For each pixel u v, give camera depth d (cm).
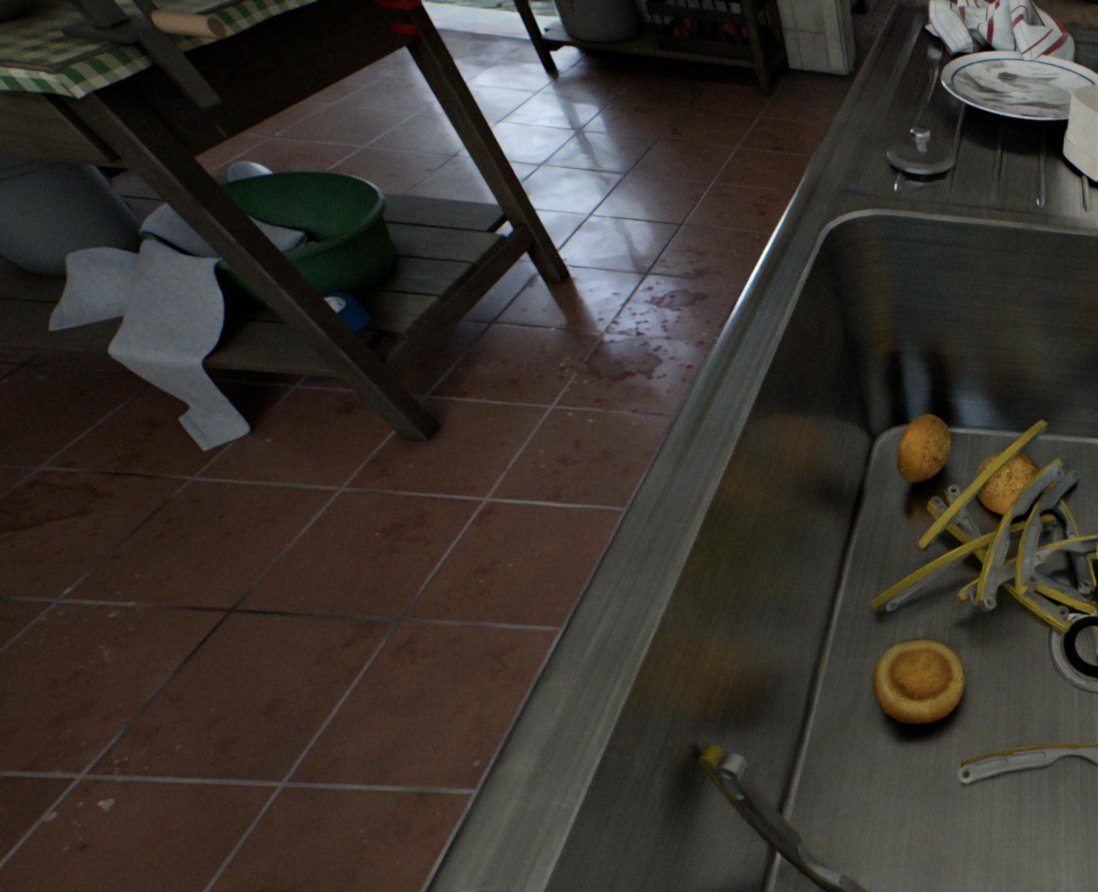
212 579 120.2
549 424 151.5
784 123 262.4
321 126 224.7
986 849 46.8
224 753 102.7
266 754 103.2
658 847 30.5
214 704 107.0
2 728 101.8
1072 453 72.5
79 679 107.3
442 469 140.6
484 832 23.6
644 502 33.2
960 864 46.0
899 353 65.1
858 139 61.9
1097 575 62.6
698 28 276.2
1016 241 56.1
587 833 25.3
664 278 190.6
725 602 36.4
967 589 56.0
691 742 33.2
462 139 153.1
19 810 95.5
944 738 51.4
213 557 122.9
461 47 276.6
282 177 145.1
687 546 32.3
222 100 104.0
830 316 53.6
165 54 89.4
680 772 32.2
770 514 42.4
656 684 29.8
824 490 53.8
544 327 172.2
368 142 221.3
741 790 35.0
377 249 143.0
